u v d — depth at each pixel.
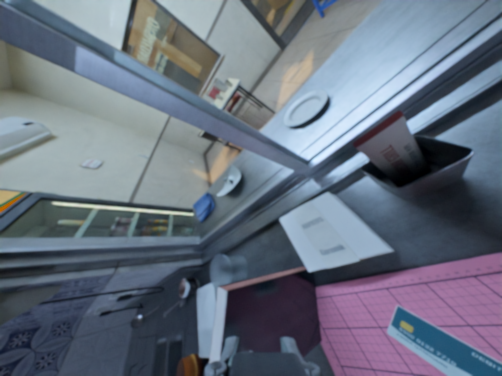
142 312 1.008
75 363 0.838
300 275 0.275
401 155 0.177
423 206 0.225
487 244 0.177
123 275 0.484
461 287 0.178
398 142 0.161
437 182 0.187
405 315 0.200
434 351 0.175
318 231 0.285
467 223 0.192
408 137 0.159
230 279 0.482
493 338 0.154
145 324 0.891
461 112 0.230
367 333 0.220
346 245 0.244
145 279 0.599
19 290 0.353
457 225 0.197
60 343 0.862
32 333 0.842
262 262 0.411
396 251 0.230
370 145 0.160
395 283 0.217
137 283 0.619
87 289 0.508
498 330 0.154
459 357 0.163
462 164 0.157
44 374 0.772
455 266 0.185
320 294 0.281
